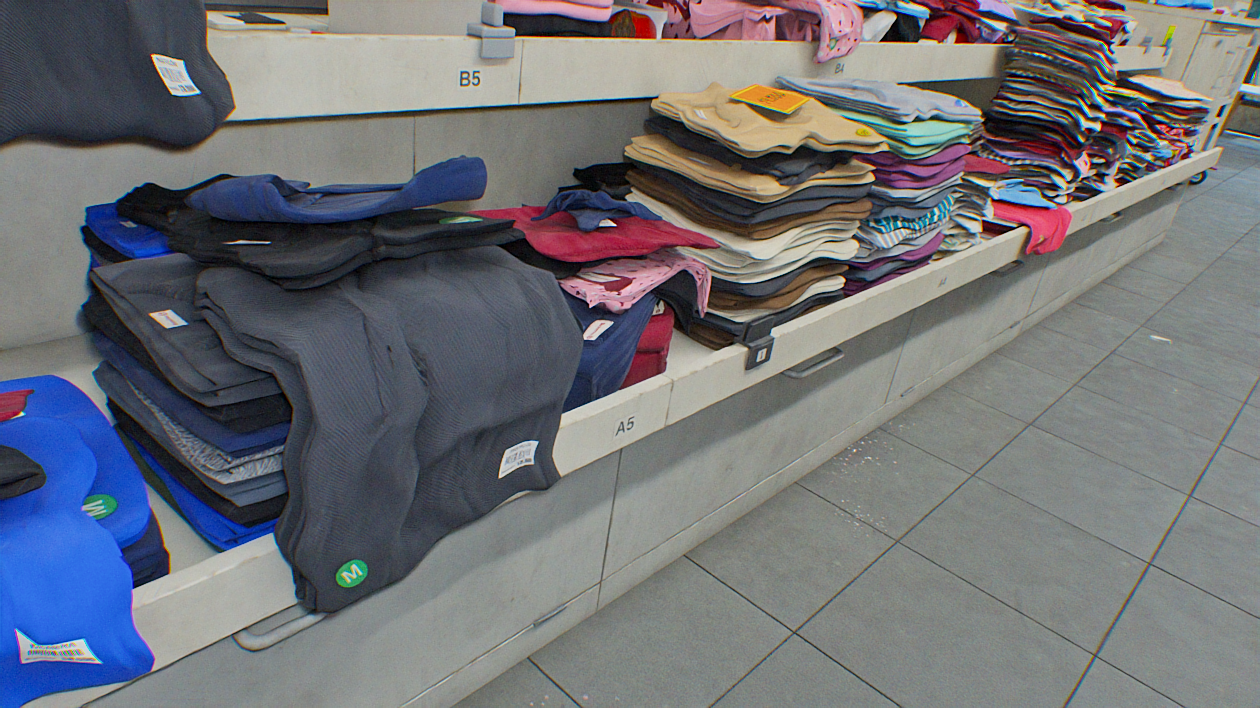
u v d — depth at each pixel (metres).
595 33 1.052
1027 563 1.311
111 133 0.628
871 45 1.464
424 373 0.573
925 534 1.342
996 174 1.546
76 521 0.497
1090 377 1.984
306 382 0.522
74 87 0.596
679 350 1.054
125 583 0.492
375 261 0.615
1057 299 2.317
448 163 0.614
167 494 0.673
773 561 1.233
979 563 1.295
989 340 1.972
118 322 0.645
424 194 0.614
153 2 0.604
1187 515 1.498
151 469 0.673
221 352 0.582
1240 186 4.519
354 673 0.792
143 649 0.511
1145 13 3.095
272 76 0.734
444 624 0.864
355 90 0.796
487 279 0.640
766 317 1.000
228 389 0.558
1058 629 1.185
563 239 0.850
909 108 1.190
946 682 1.068
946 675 1.078
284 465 0.543
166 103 0.640
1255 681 1.145
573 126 1.299
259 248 0.569
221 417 0.559
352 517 0.566
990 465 1.561
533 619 0.988
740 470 1.244
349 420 0.535
